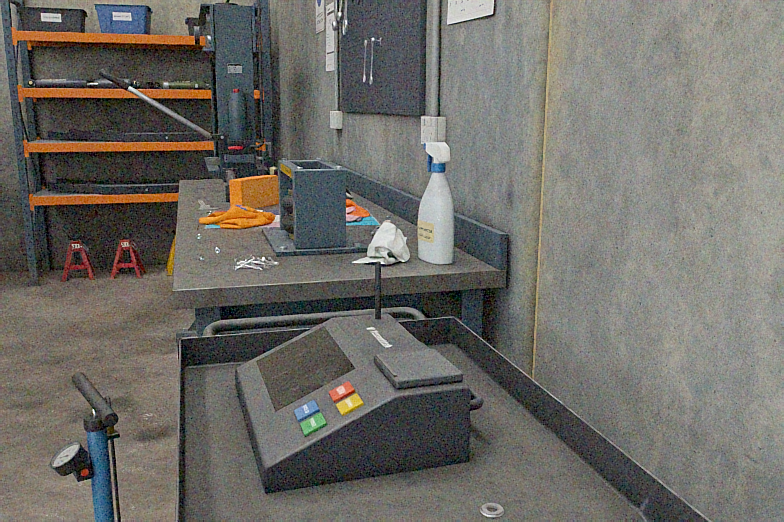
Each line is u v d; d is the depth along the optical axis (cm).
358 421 86.0
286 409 94.8
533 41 142.6
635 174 112.4
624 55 113.5
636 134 111.6
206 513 80.3
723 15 92.4
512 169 155.0
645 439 113.6
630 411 117.2
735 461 94.6
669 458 108.0
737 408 93.8
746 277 91.0
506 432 100.4
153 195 511.4
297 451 84.5
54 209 542.9
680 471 105.7
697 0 96.9
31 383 328.5
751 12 87.8
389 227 165.9
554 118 136.1
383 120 253.9
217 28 353.9
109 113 539.4
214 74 443.9
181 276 149.9
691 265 100.9
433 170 160.6
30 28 478.2
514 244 156.0
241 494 84.2
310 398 95.0
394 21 227.3
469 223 172.0
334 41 317.5
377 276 115.8
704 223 97.9
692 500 103.4
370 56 258.6
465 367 125.1
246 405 101.0
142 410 300.4
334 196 171.8
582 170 127.5
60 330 404.8
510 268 158.7
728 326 94.5
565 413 96.3
